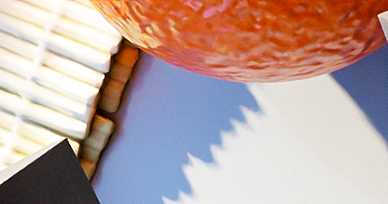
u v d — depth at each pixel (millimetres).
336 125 258
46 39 270
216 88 267
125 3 191
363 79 256
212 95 267
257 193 264
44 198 96
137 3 189
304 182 261
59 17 269
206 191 268
